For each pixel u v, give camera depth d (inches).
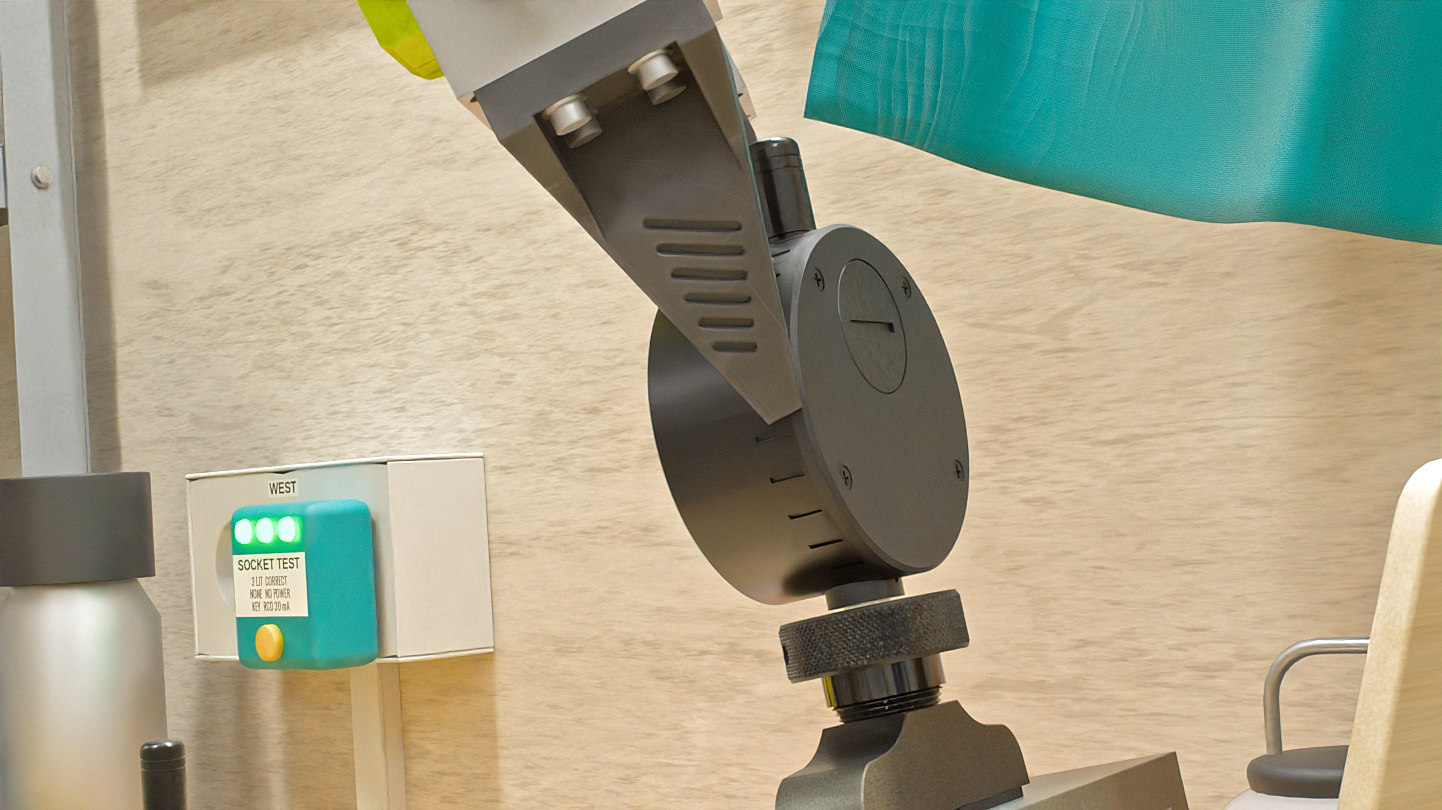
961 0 25.55
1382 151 22.18
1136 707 28.79
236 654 39.69
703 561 34.17
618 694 35.55
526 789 37.15
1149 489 28.59
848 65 25.14
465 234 37.95
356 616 36.27
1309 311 26.96
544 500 36.68
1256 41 23.29
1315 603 26.99
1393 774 18.40
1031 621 29.92
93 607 39.60
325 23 40.57
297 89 41.21
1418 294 25.98
